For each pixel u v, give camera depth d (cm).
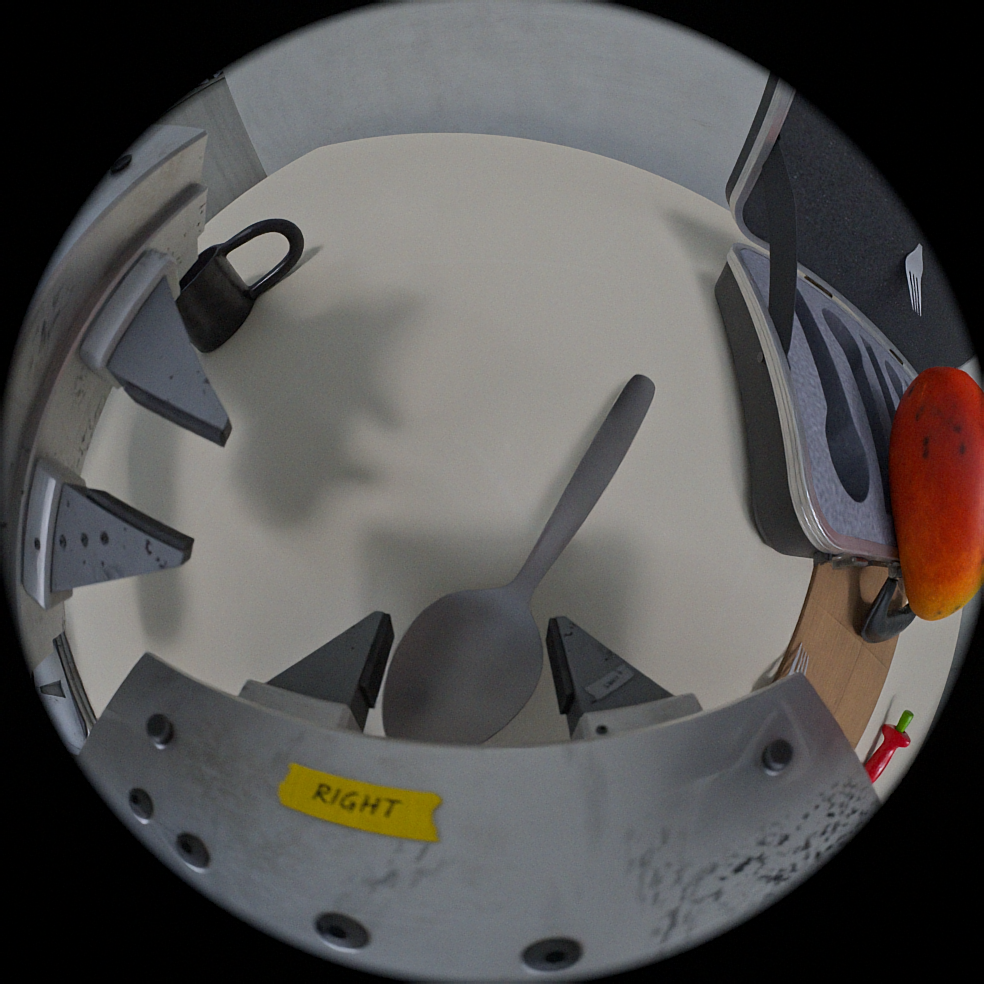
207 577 15.4
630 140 29.9
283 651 14.3
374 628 8.6
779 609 13.7
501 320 19.2
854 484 11.3
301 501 16.5
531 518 15.9
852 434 11.2
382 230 23.4
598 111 26.6
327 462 17.1
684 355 18.2
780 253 10.2
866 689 9.9
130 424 19.8
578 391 17.6
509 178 25.9
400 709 7.7
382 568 15.4
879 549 8.7
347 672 6.9
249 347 20.2
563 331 18.8
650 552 15.2
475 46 16.7
